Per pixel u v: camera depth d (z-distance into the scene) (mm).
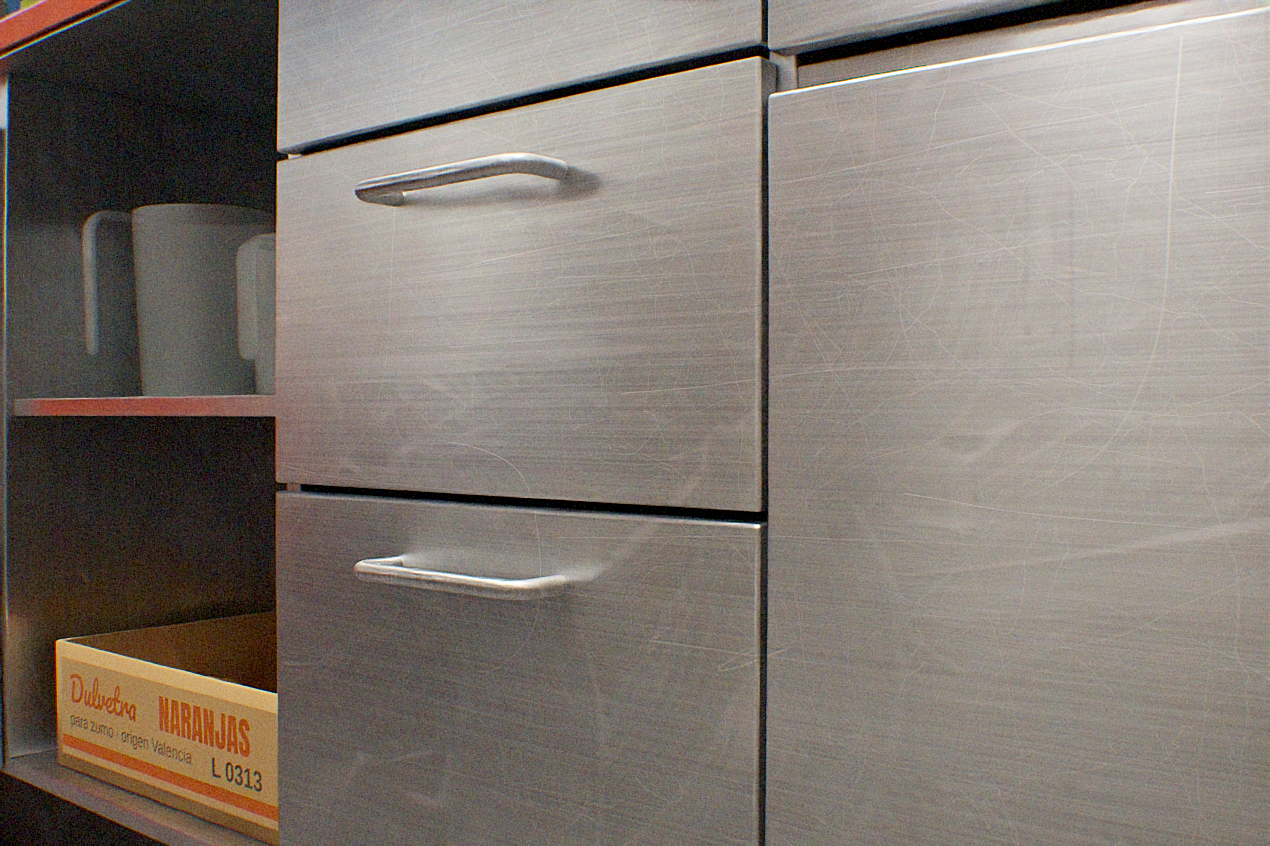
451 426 822
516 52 782
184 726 1127
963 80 592
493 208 795
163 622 1437
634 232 722
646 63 715
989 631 586
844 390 635
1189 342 527
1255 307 509
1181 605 529
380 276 867
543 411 769
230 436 1505
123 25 1135
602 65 737
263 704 1050
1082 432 557
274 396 997
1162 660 535
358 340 883
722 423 684
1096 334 553
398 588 857
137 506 1411
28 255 1311
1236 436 515
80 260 1356
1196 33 523
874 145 623
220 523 1495
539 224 770
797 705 654
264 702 1049
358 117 882
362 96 879
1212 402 521
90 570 1368
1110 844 549
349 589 892
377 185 804
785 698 659
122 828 1232
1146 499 539
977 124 588
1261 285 508
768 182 665
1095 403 553
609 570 736
